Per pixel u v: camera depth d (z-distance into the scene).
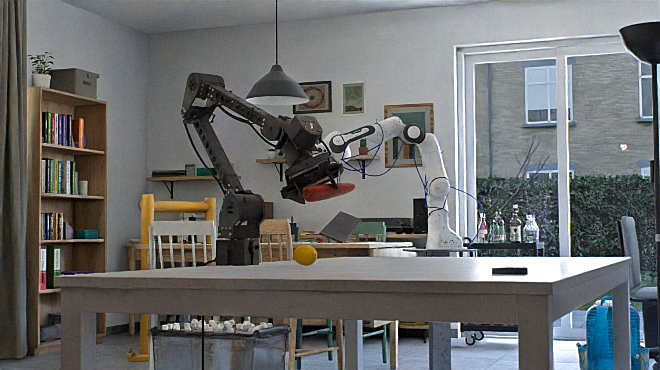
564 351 6.343
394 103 7.474
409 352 6.351
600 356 5.090
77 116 7.176
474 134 7.385
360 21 7.608
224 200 2.445
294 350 4.623
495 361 5.867
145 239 6.086
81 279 1.830
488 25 7.243
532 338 1.507
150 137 8.232
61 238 6.615
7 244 6.067
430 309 1.573
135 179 8.046
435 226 5.040
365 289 1.608
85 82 6.895
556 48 7.146
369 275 1.773
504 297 1.528
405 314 1.589
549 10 7.087
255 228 2.454
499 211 6.956
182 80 8.149
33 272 6.307
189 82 2.596
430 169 5.050
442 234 5.023
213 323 4.071
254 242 2.434
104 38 7.660
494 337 7.188
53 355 6.327
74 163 6.771
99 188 7.076
